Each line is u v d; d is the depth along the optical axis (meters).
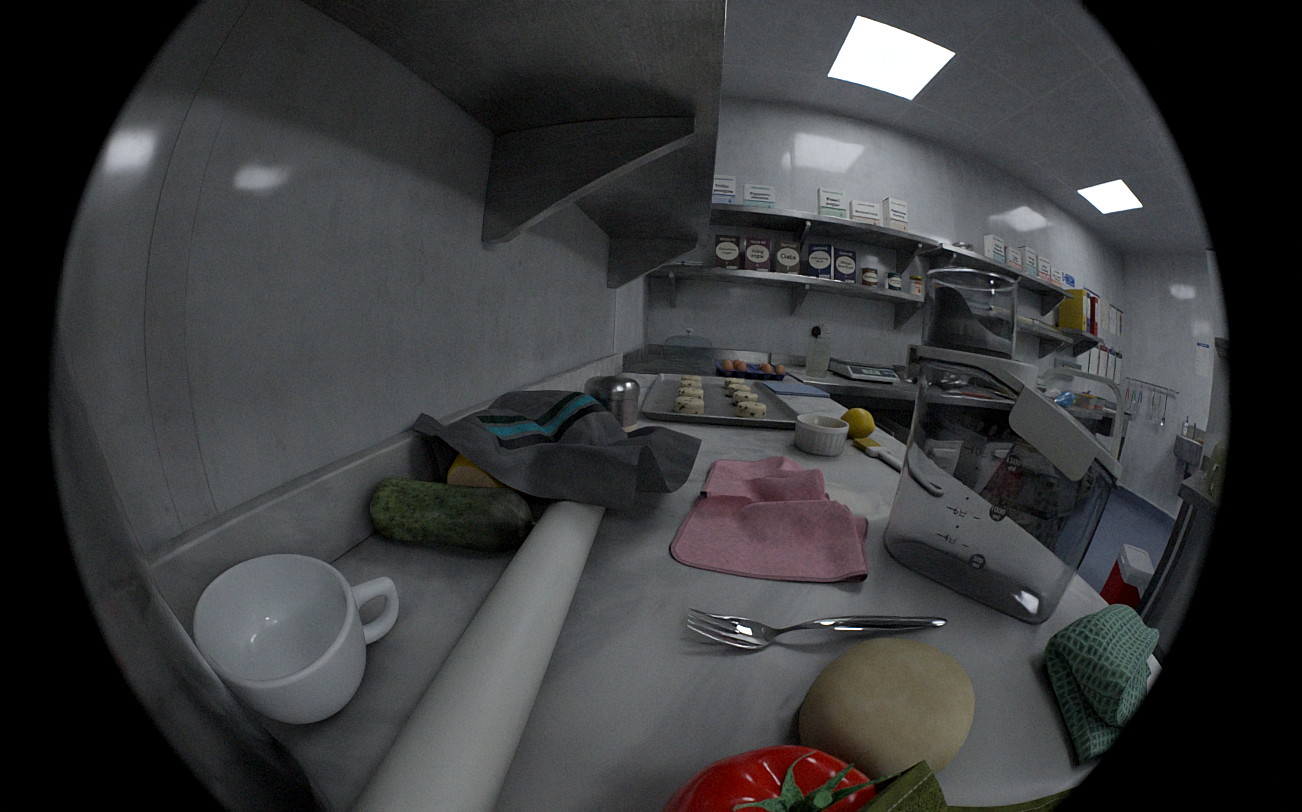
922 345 0.230
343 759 0.059
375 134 0.210
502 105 0.319
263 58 0.064
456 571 0.226
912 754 0.060
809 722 0.103
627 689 0.147
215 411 0.118
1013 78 0.571
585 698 0.139
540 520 0.245
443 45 0.190
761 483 0.359
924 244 1.498
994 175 1.457
